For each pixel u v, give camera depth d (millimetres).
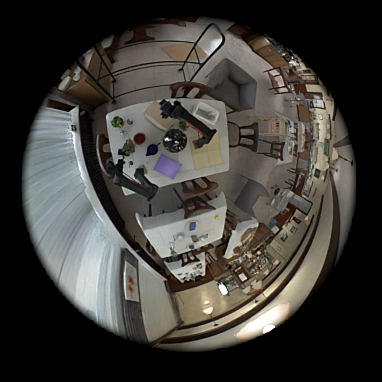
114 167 587
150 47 573
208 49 834
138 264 1444
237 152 2093
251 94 965
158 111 636
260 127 2049
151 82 1054
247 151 2179
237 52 890
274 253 3635
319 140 1971
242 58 1017
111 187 1523
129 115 687
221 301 2001
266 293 1079
